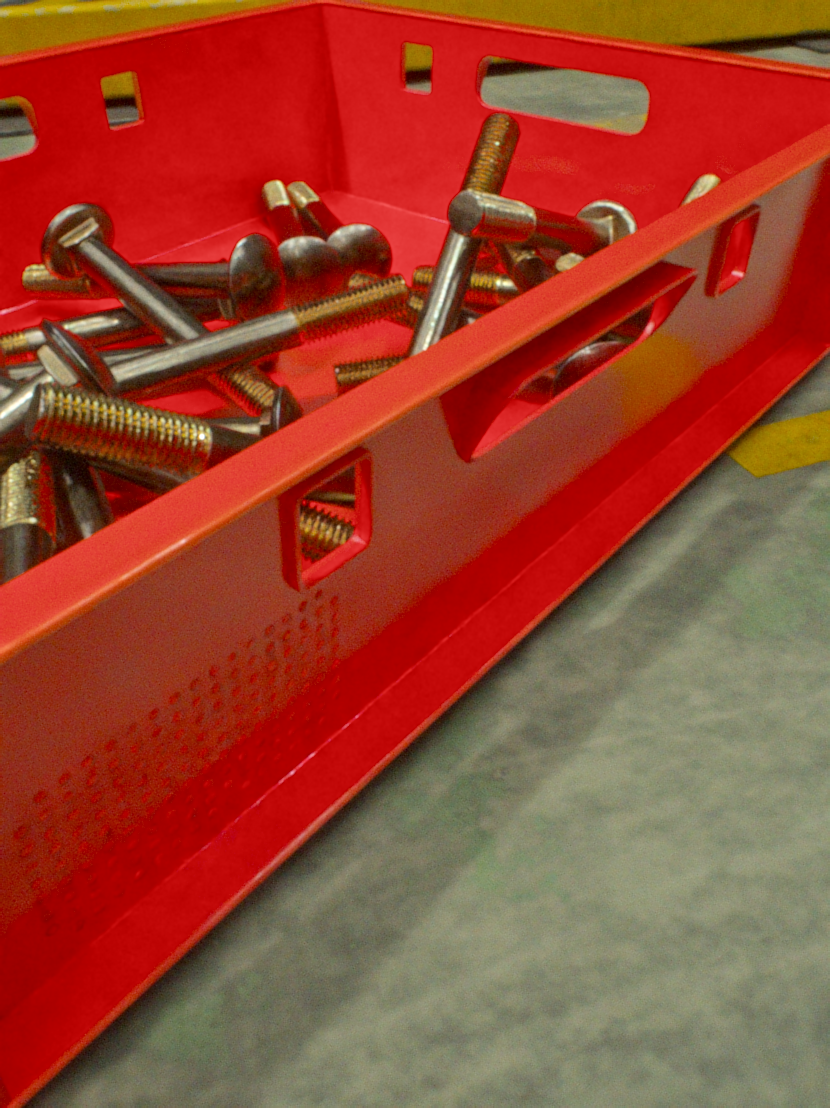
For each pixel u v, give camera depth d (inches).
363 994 9.95
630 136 22.69
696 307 15.38
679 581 15.09
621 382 14.30
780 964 10.21
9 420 12.82
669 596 14.81
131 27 34.76
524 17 39.80
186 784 9.87
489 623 13.46
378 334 21.48
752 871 11.08
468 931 10.49
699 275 14.93
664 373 15.49
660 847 11.32
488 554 13.20
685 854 11.25
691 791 11.95
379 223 26.84
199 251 25.18
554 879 10.99
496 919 10.60
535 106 37.08
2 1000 9.03
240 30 24.61
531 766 12.25
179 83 23.78
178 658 8.97
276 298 19.16
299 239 21.52
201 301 20.48
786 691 13.27
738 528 16.16
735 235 22.17
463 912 10.67
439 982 10.05
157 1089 9.22
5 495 12.66
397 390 9.47
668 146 22.25
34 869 8.58
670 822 11.59
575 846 11.33
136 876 9.86
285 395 16.10
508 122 19.20
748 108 20.87
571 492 14.54
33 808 8.28
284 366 20.30
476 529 12.61
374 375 18.78
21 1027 9.09
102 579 7.22
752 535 16.01
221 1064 9.40
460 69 24.63
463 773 12.16
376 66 26.11
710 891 10.87
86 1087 9.24
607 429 14.62
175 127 24.10
